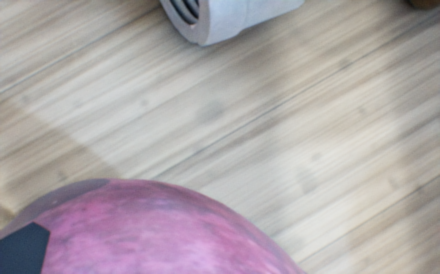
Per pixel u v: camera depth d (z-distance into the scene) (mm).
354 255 230
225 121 229
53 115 223
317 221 230
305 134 231
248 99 230
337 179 231
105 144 224
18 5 225
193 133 227
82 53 226
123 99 226
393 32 237
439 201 235
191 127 228
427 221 234
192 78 229
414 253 232
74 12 226
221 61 230
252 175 228
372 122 234
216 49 230
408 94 236
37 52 224
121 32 227
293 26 234
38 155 222
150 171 225
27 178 221
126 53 227
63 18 226
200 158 227
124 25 228
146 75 227
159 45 228
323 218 230
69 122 223
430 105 237
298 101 232
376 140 234
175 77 228
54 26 225
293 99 232
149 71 227
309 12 235
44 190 221
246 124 230
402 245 232
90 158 223
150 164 225
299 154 231
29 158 221
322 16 235
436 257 233
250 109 230
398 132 235
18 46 224
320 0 235
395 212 233
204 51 230
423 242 233
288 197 229
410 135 235
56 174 222
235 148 229
